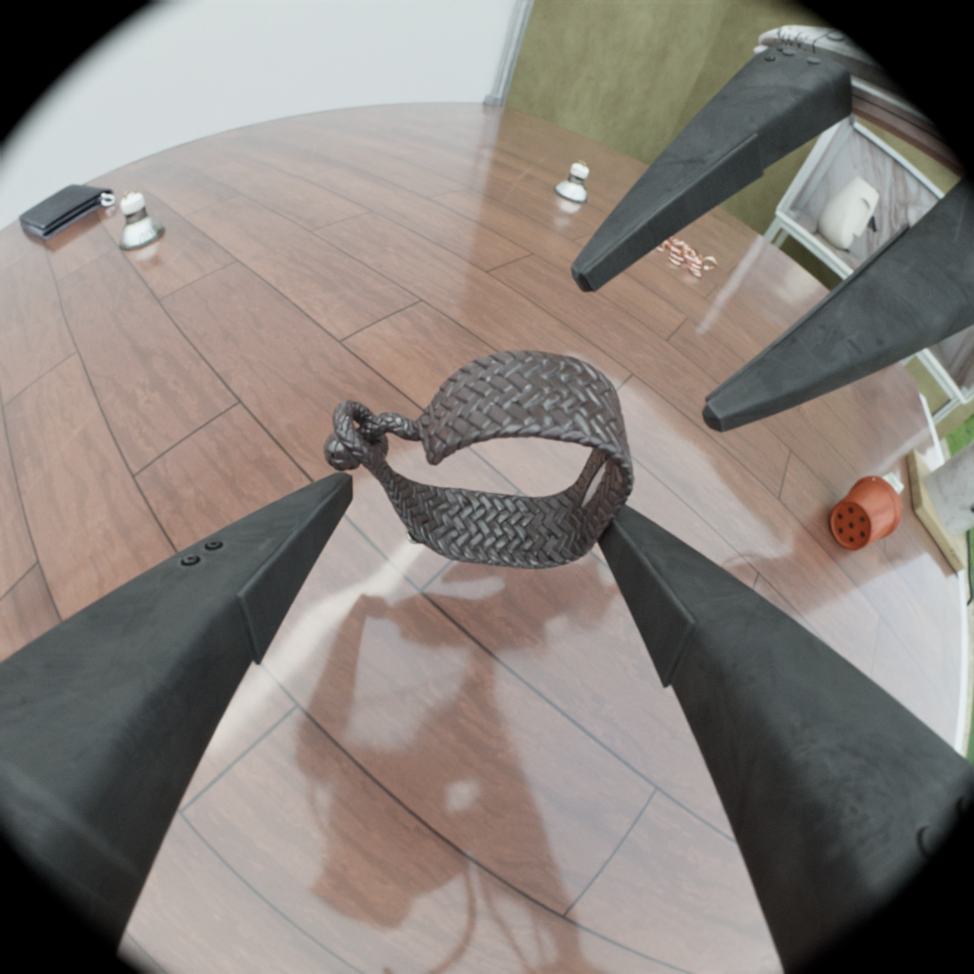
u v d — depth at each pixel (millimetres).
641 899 120
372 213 339
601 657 178
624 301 338
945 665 217
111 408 186
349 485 119
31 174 256
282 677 147
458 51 631
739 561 221
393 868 117
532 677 168
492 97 795
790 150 73
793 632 54
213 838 106
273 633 69
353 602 169
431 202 372
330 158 415
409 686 157
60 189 314
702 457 257
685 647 61
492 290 301
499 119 706
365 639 163
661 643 68
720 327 365
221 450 190
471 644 171
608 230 92
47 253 249
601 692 169
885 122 54
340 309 258
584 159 623
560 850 131
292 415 209
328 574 173
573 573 197
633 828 138
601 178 565
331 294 265
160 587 54
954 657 225
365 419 105
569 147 660
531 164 522
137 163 381
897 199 1113
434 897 113
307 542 86
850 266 1088
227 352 222
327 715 144
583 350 285
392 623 168
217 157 395
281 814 119
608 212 466
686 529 224
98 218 290
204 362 215
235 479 184
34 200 288
